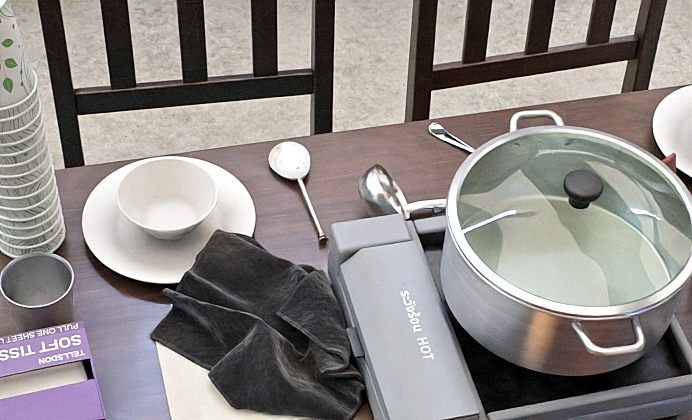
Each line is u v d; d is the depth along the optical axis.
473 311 1.274
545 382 1.340
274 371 1.345
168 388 1.368
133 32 2.859
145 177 1.493
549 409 1.297
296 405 1.340
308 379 1.381
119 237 1.486
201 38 1.847
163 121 2.692
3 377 1.267
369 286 1.358
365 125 2.733
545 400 1.326
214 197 1.467
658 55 2.953
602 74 2.896
